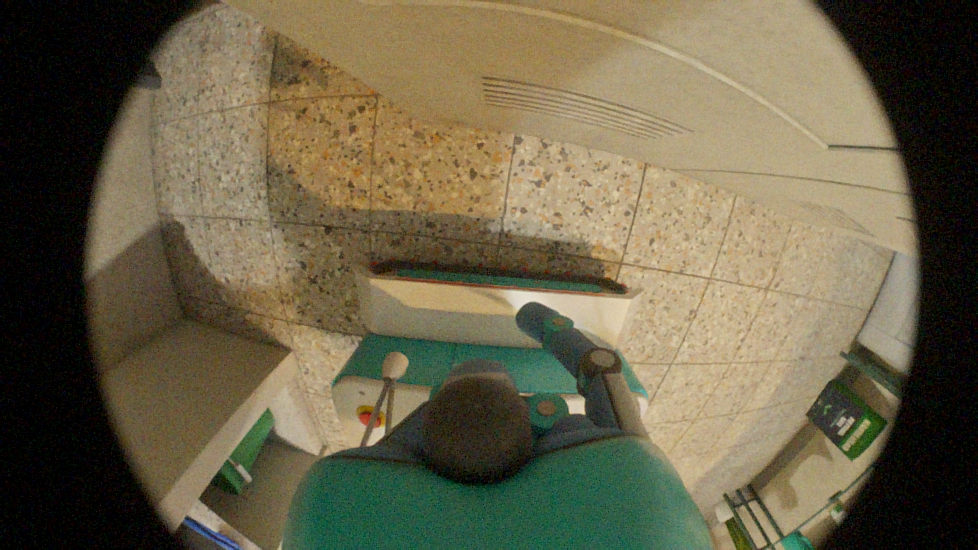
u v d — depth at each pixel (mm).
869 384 614
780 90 76
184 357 419
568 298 384
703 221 476
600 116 222
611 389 74
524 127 343
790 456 932
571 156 432
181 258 471
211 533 248
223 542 252
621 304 391
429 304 383
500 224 476
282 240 471
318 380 615
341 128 399
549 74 151
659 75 114
